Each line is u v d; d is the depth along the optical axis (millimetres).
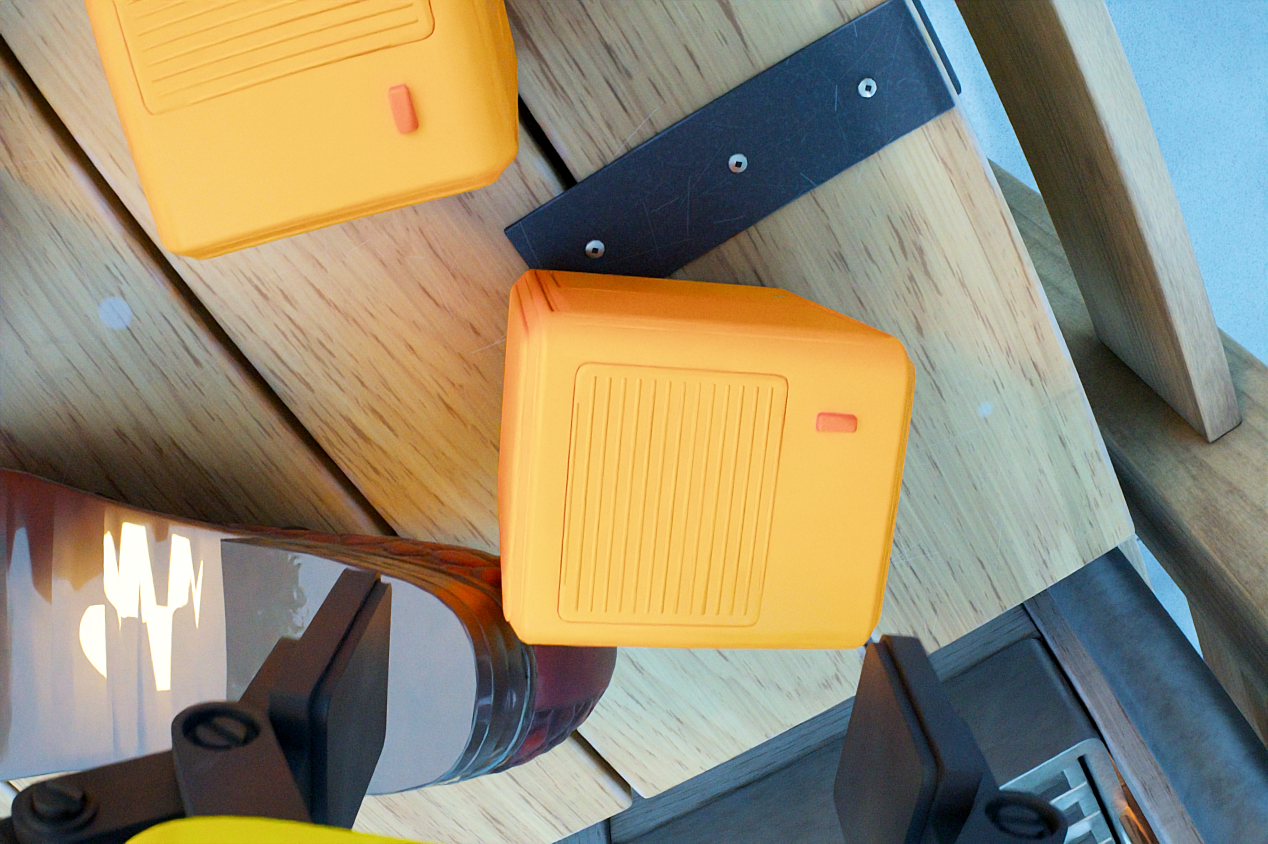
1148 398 514
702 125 312
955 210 335
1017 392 369
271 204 195
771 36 303
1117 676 440
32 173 293
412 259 322
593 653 292
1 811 414
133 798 107
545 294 263
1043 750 590
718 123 312
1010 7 408
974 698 649
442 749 237
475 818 437
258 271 318
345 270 321
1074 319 596
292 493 355
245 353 330
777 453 230
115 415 334
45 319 315
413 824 435
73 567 288
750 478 230
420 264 324
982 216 337
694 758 433
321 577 253
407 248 321
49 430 333
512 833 443
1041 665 640
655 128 313
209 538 284
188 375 331
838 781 165
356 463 352
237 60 182
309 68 184
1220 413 457
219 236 197
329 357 334
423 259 323
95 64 282
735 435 228
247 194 194
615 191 318
